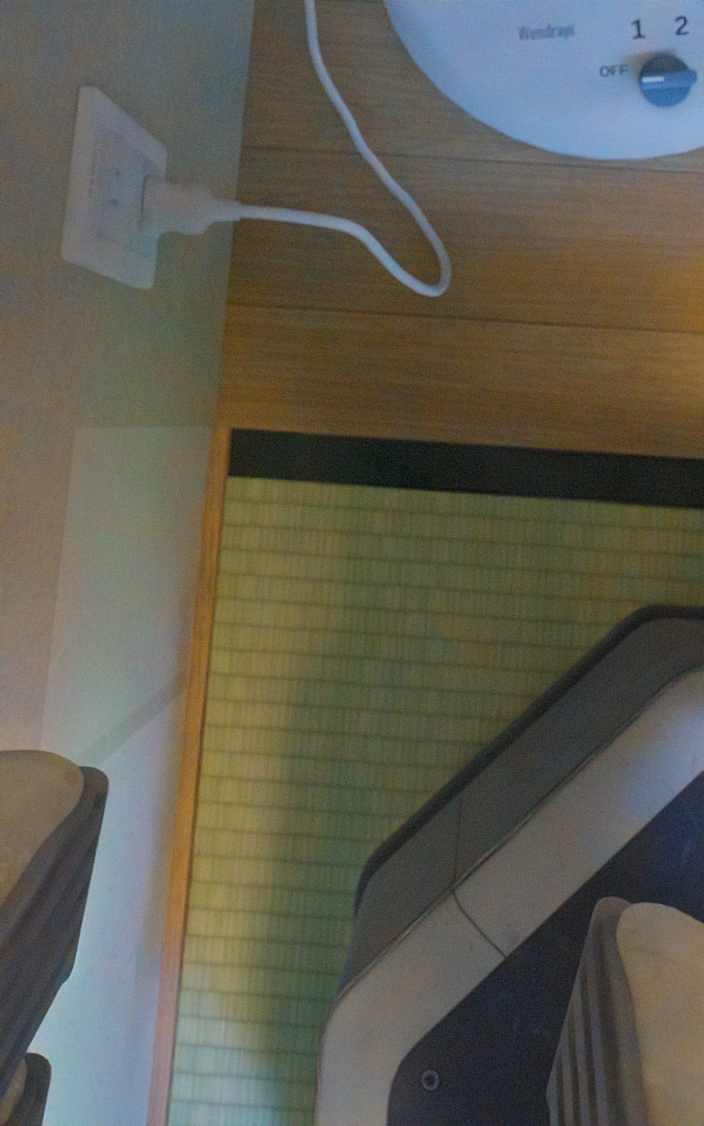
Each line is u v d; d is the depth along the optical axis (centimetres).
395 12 83.7
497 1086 51.2
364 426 81.2
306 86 85.1
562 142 81.8
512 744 69.0
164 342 68.0
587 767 54.6
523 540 79.8
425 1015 51.8
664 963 10.9
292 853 77.1
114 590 61.2
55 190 50.2
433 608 79.3
